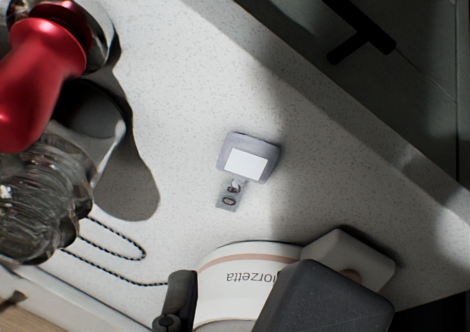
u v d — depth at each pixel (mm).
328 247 431
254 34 352
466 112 568
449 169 508
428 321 798
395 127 483
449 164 511
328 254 432
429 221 416
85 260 558
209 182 436
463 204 418
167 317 263
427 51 570
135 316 628
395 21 555
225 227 473
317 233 454
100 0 336
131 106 394
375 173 392
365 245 440
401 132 485
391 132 399
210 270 476
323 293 137
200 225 479
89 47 344
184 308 271
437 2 628
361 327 137
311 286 137
